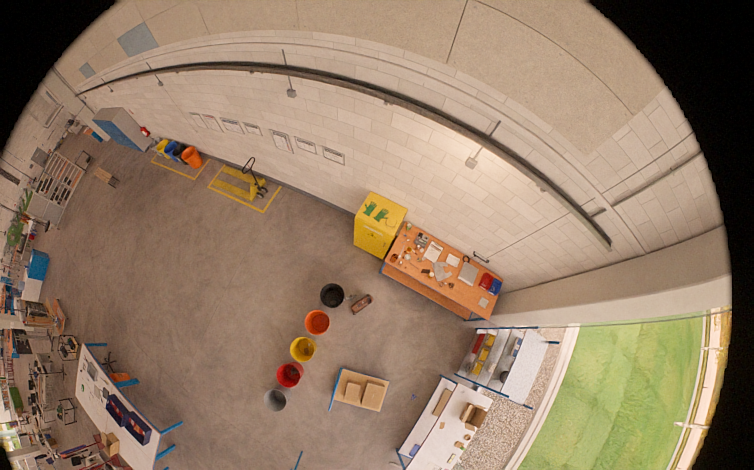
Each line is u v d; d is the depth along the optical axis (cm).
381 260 451.6
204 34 119.7
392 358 431.0
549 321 282.1
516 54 73.1
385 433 414.2
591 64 41.0
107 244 456.5
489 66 93.4
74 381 406.8
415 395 423.0
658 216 79.2
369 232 355.2
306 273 447.9
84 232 462.9
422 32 91.0
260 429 412.6
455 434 332.4
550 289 266.2
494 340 351.4
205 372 424.1
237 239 455.5
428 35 91.6
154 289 442.7
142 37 97.8
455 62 103.9
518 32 56.8
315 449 409.3
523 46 64.4
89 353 339.1
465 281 352.3
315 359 430.0
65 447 365.1
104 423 320.5
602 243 147.0
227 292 442.9
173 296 441.2
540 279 291.6
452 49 94.8
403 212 331.8
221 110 272.0
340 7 86.8
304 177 392.0
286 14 98.7
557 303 241.3
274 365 427.9
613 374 423.8
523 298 325.6
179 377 421.5
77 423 388.2
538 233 218.6
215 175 474.5
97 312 434.3
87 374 332.8
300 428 414.2
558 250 217.5
